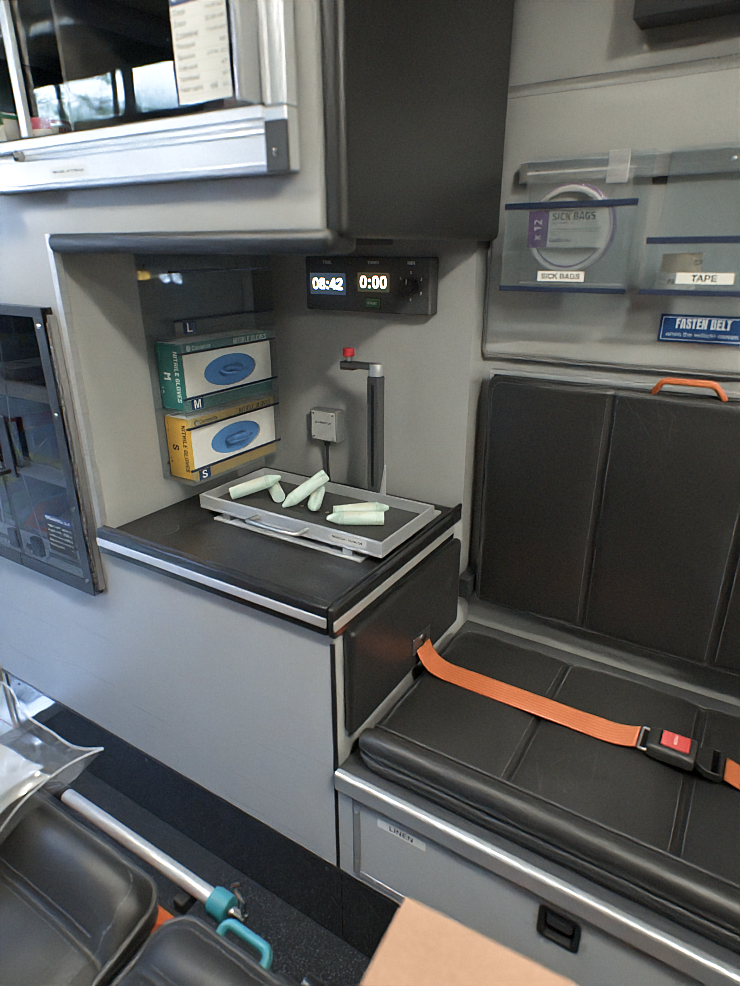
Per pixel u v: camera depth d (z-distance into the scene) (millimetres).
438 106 823
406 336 1201
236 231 775
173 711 1222
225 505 1187
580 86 961
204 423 1215
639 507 1050
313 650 947
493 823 873
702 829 839
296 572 1014
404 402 1249
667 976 780
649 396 996
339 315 1267
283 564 1039
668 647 1104
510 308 1119
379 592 978
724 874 776
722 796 884
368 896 1073
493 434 1153
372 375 1148
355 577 997
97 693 1370
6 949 715
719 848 809
